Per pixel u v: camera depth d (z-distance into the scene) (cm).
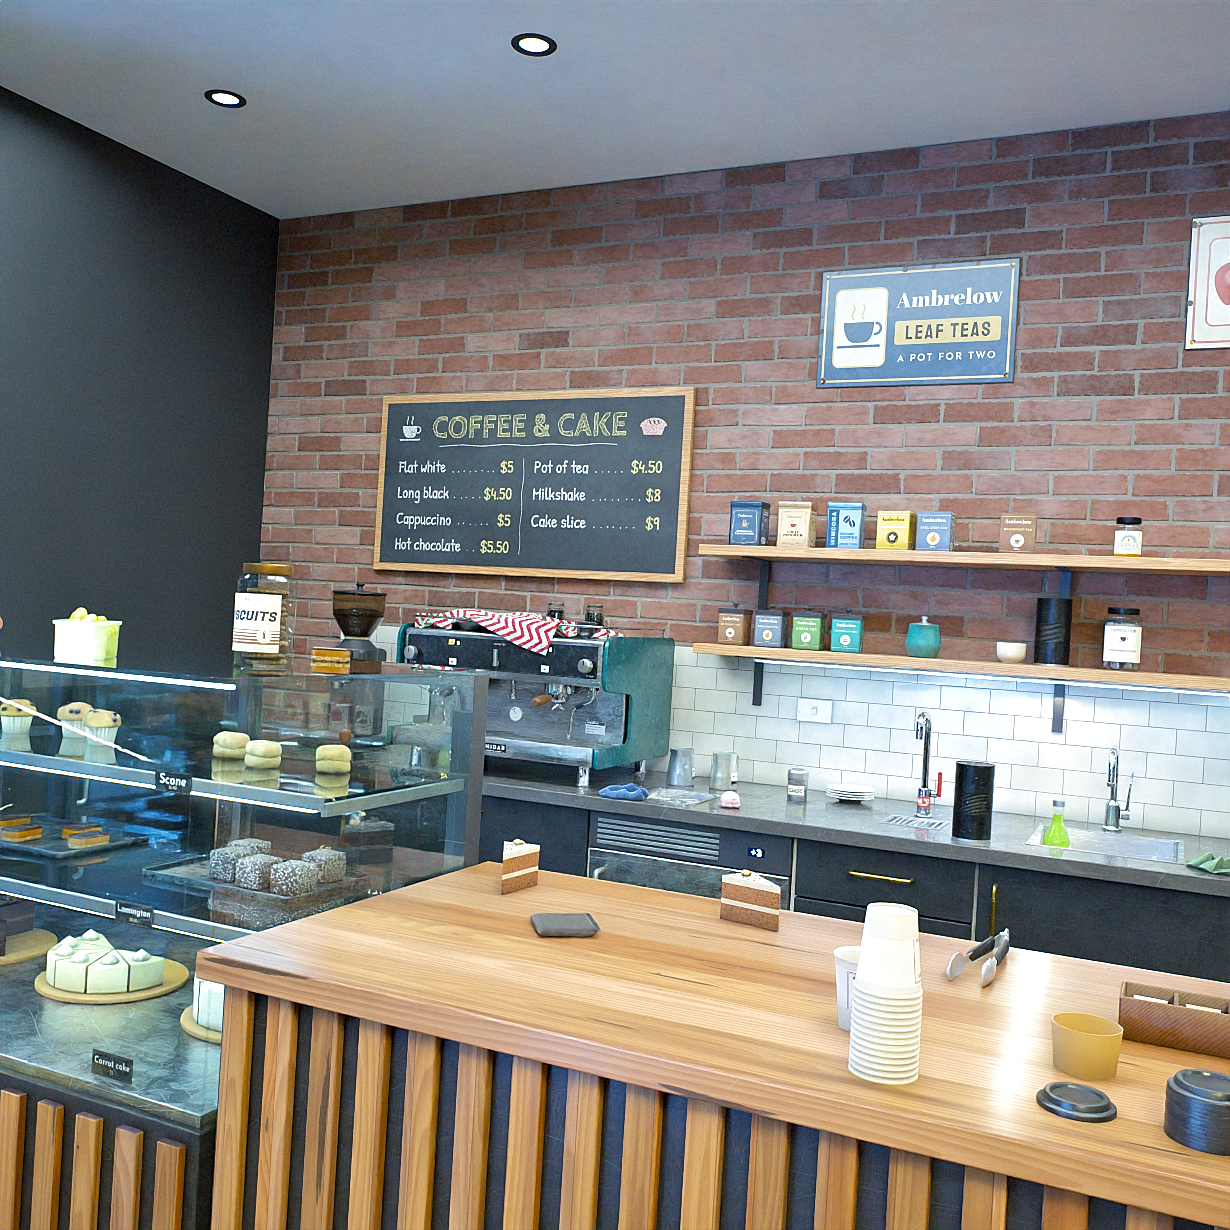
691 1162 141.1
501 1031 148.9
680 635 414.9
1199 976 283.1
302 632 485.8
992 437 371.8
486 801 368.4
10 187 383.8
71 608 413.4
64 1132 186.5
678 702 413.1
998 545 370.5
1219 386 345.4
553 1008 154.8
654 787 376.0
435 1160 158.4
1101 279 359.3
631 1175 144.3
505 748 373.3
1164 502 350.4
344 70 353.5
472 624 396.2
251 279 483.6
